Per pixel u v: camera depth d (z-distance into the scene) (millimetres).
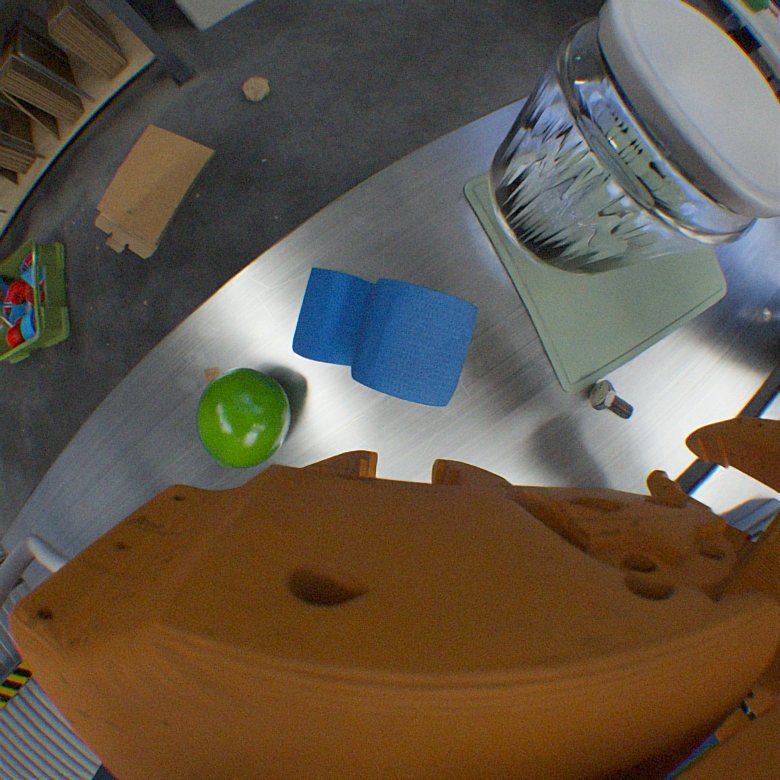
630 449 232
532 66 898
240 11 871
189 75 897
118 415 236
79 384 1057
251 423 185
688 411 228
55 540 255
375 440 234
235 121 943
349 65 914
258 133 950
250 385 190
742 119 56
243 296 224
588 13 838
